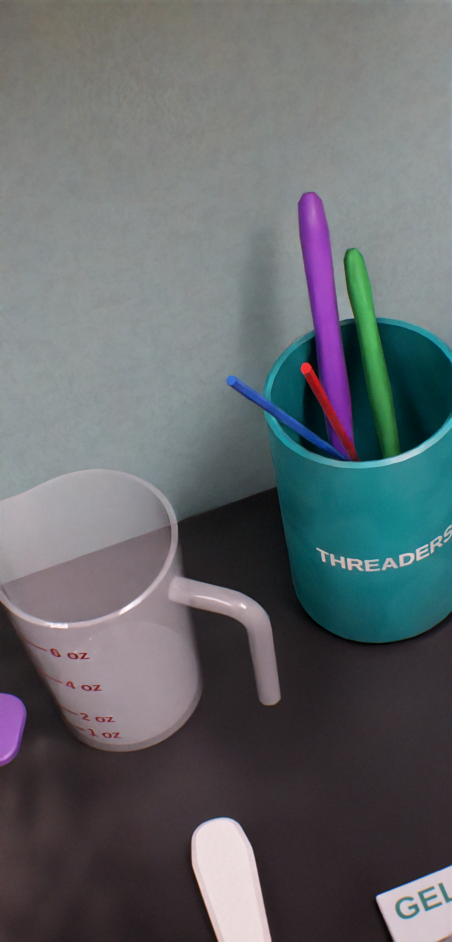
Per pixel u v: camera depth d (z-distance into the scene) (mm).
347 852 484
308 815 496
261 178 516
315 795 501
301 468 480
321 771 508
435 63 504
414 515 487
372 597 516
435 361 506
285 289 556
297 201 529
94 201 500
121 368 557
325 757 511
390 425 513
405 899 462
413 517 488
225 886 474
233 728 526
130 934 476
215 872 478
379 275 566
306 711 526
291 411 523
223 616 561
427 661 532
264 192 521
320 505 488
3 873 499
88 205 501
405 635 534
